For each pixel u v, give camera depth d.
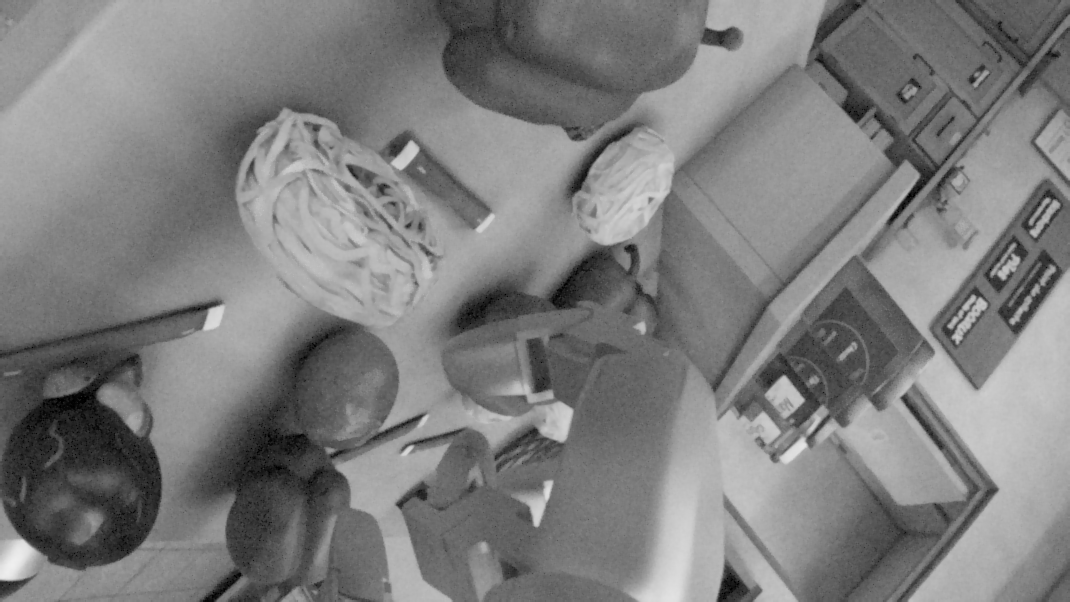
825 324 0.579
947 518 4.010
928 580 2.693
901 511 4.751
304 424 0.334
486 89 0.204
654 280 0.773
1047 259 2.916
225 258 0.253
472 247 0.400
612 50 0.201
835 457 5.232
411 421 0.538
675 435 0.174
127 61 0.162
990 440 2.799
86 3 0.149
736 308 0.599
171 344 0.263
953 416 2.856
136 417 0.218
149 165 0.193
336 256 0.190
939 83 2.849
